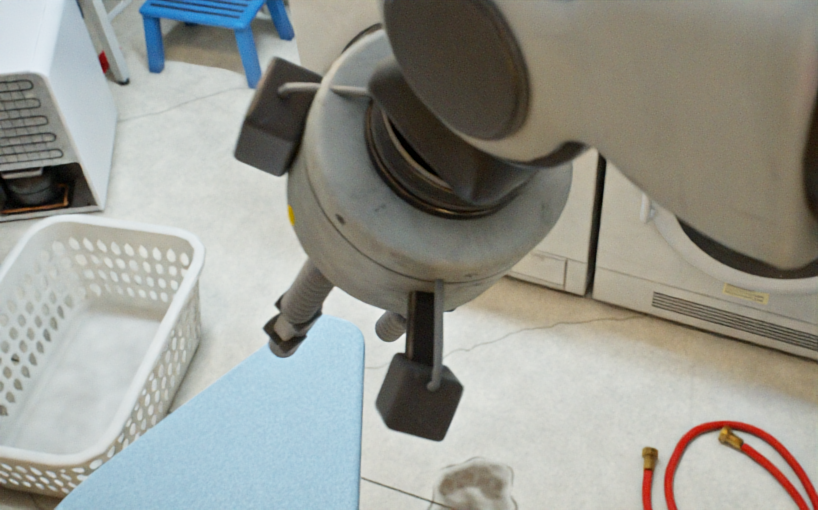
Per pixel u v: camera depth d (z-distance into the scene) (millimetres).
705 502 2116
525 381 2325
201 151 2864
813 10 189
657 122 228
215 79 3082
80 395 2306
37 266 2578
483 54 246
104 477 1196
